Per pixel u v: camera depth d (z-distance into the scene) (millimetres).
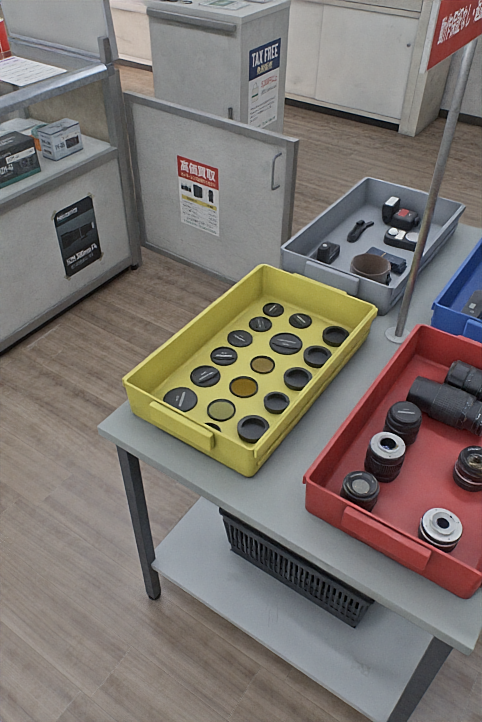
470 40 927
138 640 1565
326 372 1164
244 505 1030
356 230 1709
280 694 1472
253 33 2874
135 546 1767
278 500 1038
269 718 1432
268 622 1412
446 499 1035
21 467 1978
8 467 1977
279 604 1445
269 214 2244
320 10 3966
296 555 1330
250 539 1428
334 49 4043
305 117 4310
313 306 1404
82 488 1918
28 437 2073
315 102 4329
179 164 2382
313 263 1435
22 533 1796
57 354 2394
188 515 1627
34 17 2326
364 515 917
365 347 1340
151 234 2736
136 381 1160
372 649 1368
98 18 2146
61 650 1545
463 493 1044
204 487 1057
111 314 2589
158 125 2335
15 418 2138
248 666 1520
